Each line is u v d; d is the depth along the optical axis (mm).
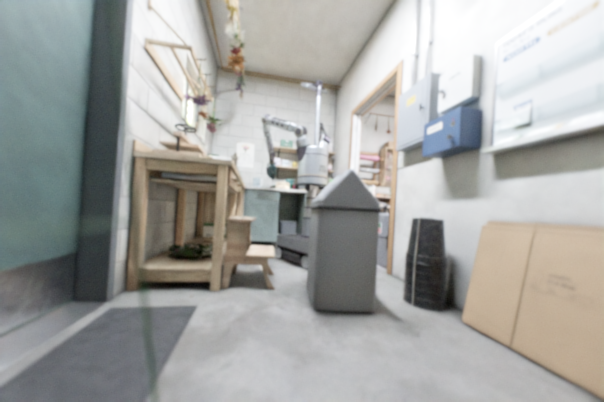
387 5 2308
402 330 1052
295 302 1299
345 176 1200
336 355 837
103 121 1147
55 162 975
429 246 1320
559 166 944
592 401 689
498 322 1005
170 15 1712
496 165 1194
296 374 727
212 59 3158
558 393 713
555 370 800
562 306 825
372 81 2617
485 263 1124
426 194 1675
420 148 1767
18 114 815
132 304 1149
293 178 3712
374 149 3965
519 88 1098
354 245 1195
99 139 1144
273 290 1470
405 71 2015
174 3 1771
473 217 1303
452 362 837
